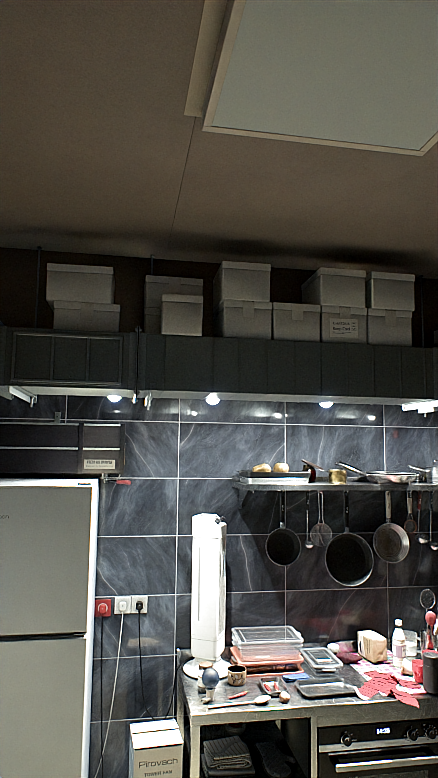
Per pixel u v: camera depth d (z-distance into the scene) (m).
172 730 2.278
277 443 3.029
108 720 2.721
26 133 1.494
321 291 2.195
